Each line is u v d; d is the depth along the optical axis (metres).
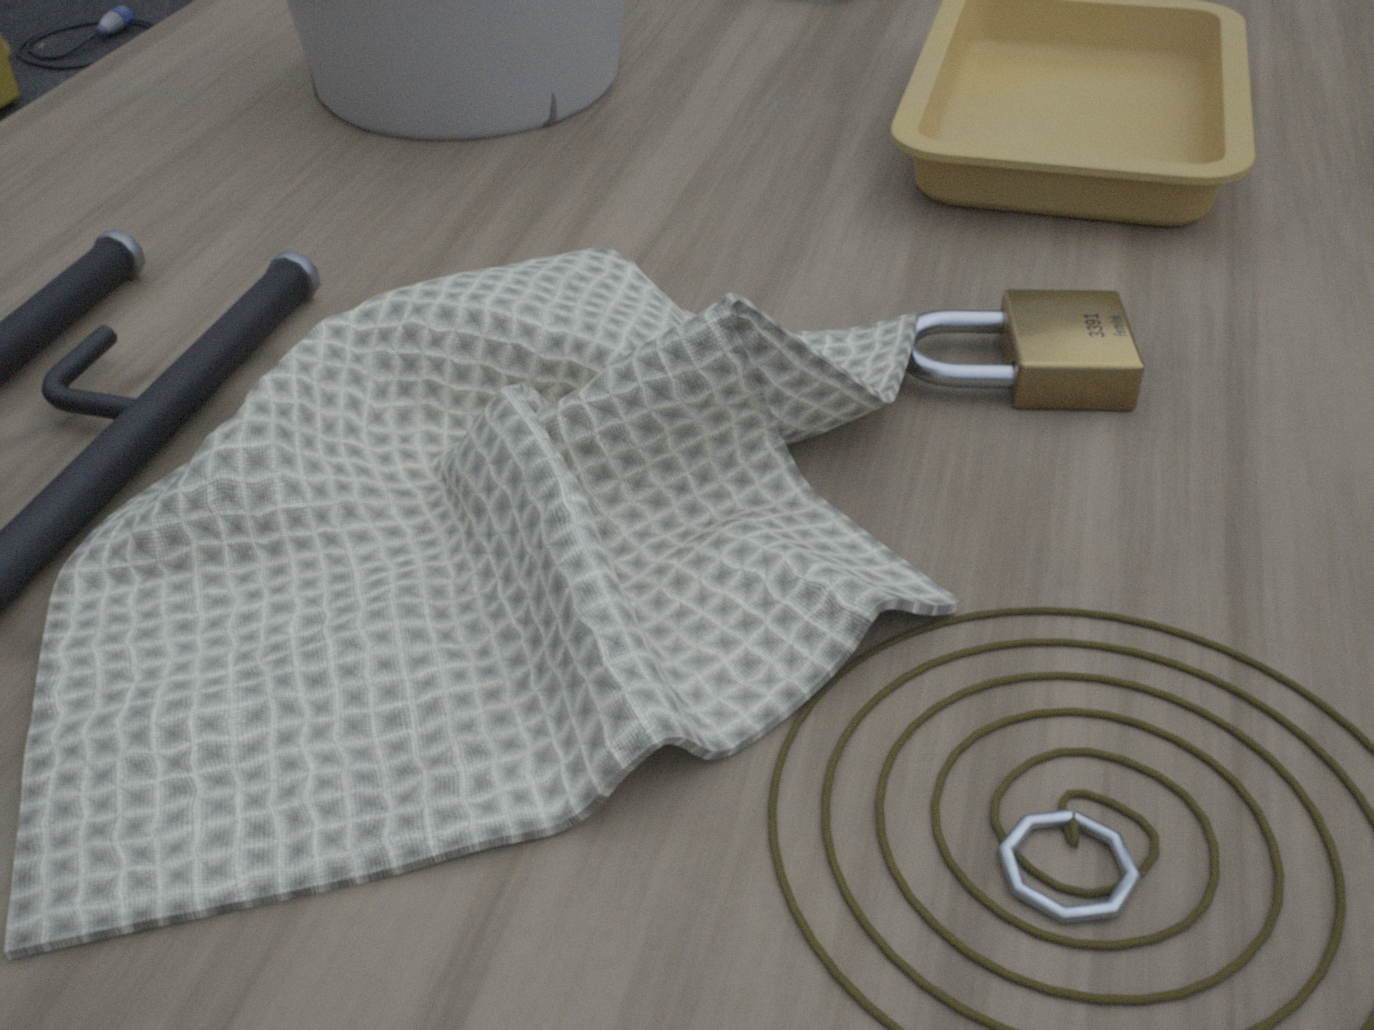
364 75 0.636
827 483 0.441
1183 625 0.387
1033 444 0.454
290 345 0.514
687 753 0.355
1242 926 0.311
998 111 0.653
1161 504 0.428
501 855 0.332
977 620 0.390
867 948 0.309
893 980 0.303
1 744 0.364
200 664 0.379
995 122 0.643
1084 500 0.431
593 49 0.656
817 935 0.312
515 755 0.350
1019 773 0.345
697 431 0.412
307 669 0.369
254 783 0.345
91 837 0.334
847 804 0.341
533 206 0.598
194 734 0.353
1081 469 0.443
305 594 0.399
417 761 0.349
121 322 0.531
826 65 0.713
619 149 0.640
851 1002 0.299
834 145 0.638
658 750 0.356
